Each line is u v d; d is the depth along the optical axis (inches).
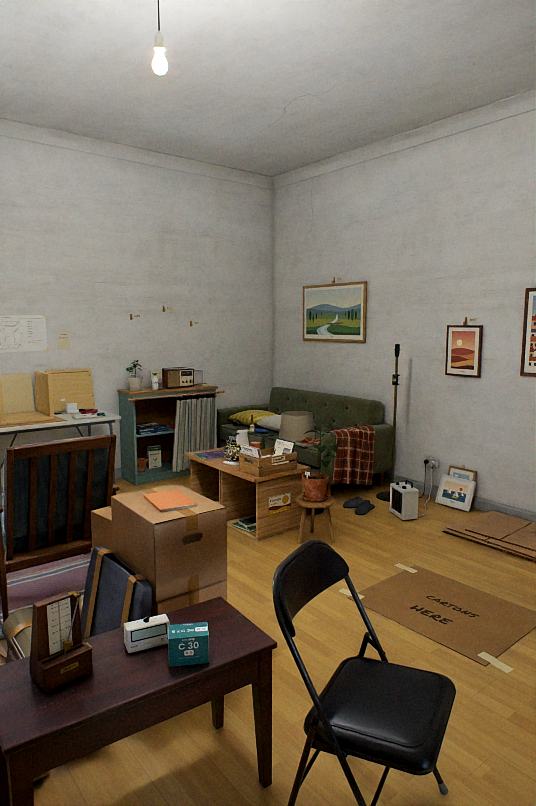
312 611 109.70
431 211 174.80
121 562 86.28
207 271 218.57
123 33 116.79
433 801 65.90
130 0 104.93
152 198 200.70
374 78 137.85
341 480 176.23
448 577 124.63
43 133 173.85
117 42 120.51
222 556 84.48
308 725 57.12
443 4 106.09
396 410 192.88
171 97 149.51
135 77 137.49
